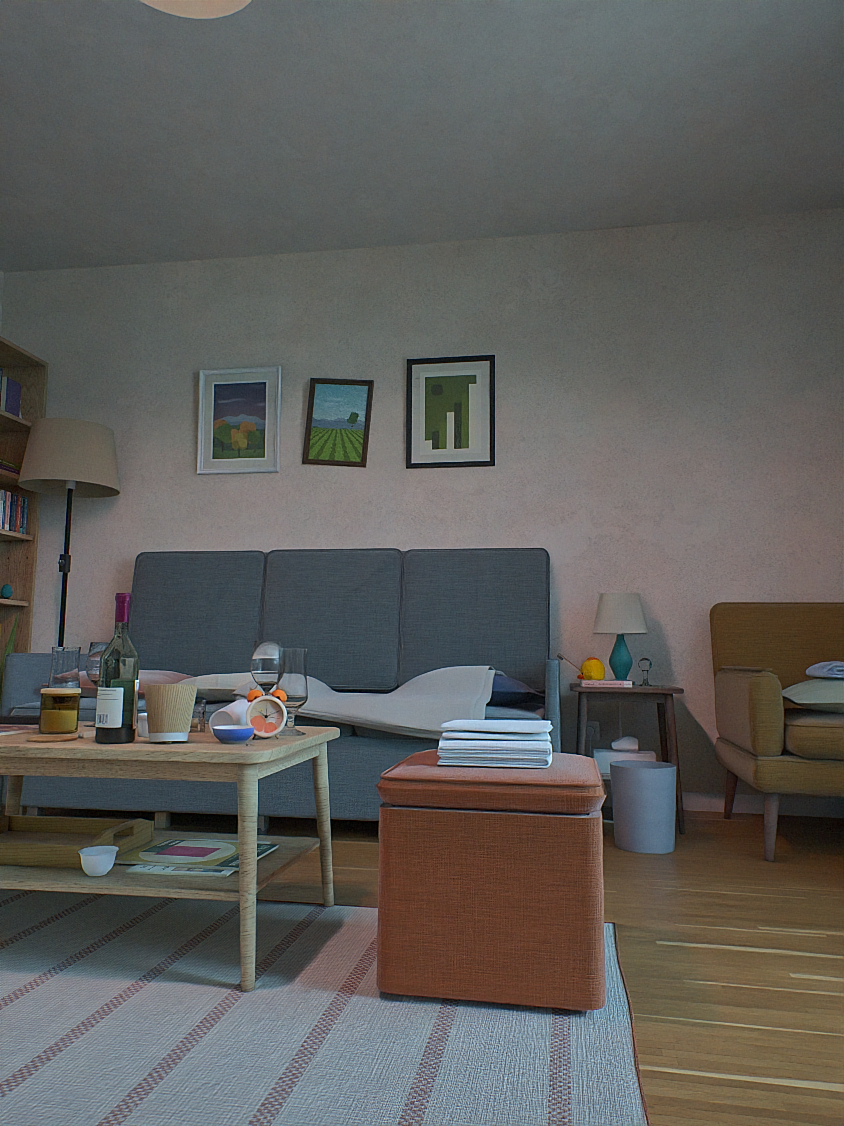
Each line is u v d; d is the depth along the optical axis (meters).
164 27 2.541
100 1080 1.183
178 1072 1.204
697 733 3.360
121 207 3.546
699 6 2.440
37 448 3.575
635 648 3.440
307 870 2.326
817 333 3.458
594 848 1.418
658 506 3.489
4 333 4.138
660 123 2.956
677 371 3.540
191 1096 1.140
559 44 2.585
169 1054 1.256
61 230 3.749
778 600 3.365
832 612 3.202
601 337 3.614
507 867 1.435
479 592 3.421
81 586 3.911
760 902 2.086
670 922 1.914
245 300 3.932
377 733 2.665
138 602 3.690
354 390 3.766
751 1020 1.410
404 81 2.752
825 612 3.207
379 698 2.664
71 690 1.840
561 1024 1.368
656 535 3.477
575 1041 1.309
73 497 3.971
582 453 3.571
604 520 3.522
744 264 3.543
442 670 2.851
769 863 2.485
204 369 3.892
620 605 3.201
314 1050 1.270
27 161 3.236
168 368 3.962
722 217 3.572
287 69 2.706
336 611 3.498
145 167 3.255
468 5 2.438
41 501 3.998
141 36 2.579
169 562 3.713
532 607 3.381
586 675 3.130
